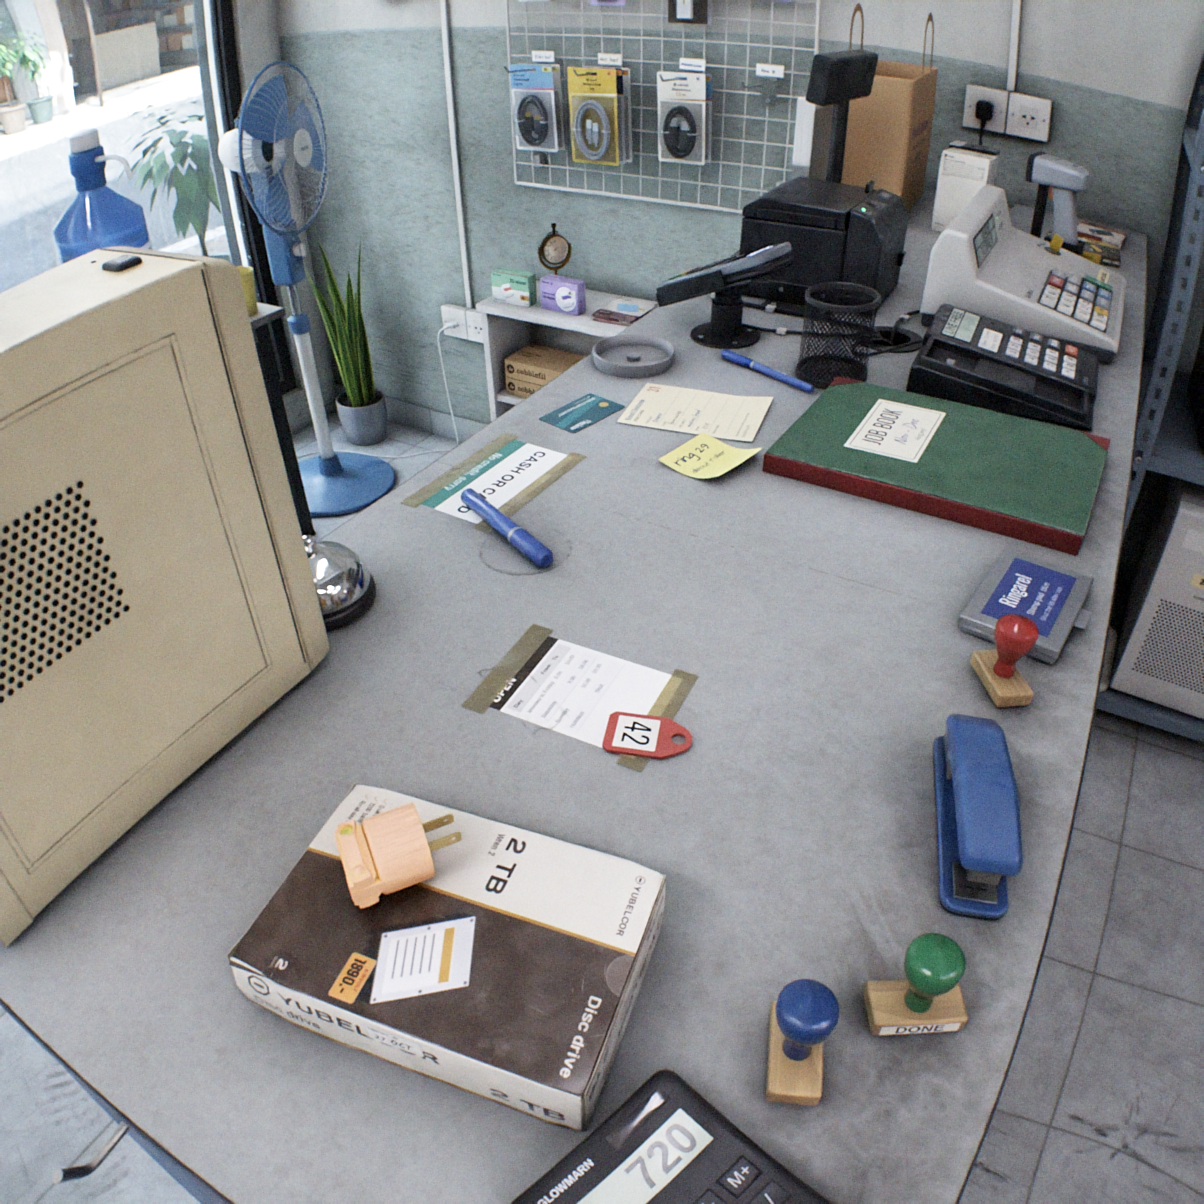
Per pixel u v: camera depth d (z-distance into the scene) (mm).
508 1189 380
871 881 511
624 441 943
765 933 486
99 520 463
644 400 1017
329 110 2455
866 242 1166
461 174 2362
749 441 934
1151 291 1698
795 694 634
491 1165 390
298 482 2337
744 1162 372
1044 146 1661
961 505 797
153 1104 402
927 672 650
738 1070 426
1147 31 1432
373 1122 405
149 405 471
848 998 454
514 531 775
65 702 473
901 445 884
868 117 1491
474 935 438
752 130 1940
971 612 680
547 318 2179
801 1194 361
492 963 426
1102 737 1806
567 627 696
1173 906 1463
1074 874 1543
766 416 984
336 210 2635
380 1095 416
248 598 574
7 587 423
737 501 843
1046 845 526
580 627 696
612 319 2149
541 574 753
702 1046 436
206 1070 421
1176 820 1619
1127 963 1384
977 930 483
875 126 1495
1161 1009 1301
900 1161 382
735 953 477
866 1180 376
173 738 550
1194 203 1200
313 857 476
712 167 2028
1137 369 1088
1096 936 1436
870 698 630
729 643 679
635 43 1958
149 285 450
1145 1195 1081
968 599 719
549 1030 400
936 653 667
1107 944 1420
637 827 543
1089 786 1703
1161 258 1652
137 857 527
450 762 587
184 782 576
